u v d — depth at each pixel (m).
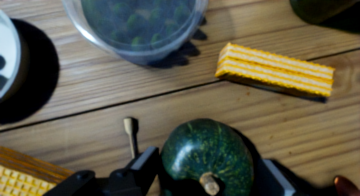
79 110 0.148
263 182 0.104
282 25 0.167
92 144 0.147
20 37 0.131
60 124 0.146
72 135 0.146
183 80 0.156
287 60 0.137
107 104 0.150
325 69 0.139
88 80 0.151
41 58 0.150
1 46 0.143
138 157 0.116
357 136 0.163
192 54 0.159
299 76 0.137
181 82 0.156
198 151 0.106
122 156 0.148
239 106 0.158
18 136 0.144
